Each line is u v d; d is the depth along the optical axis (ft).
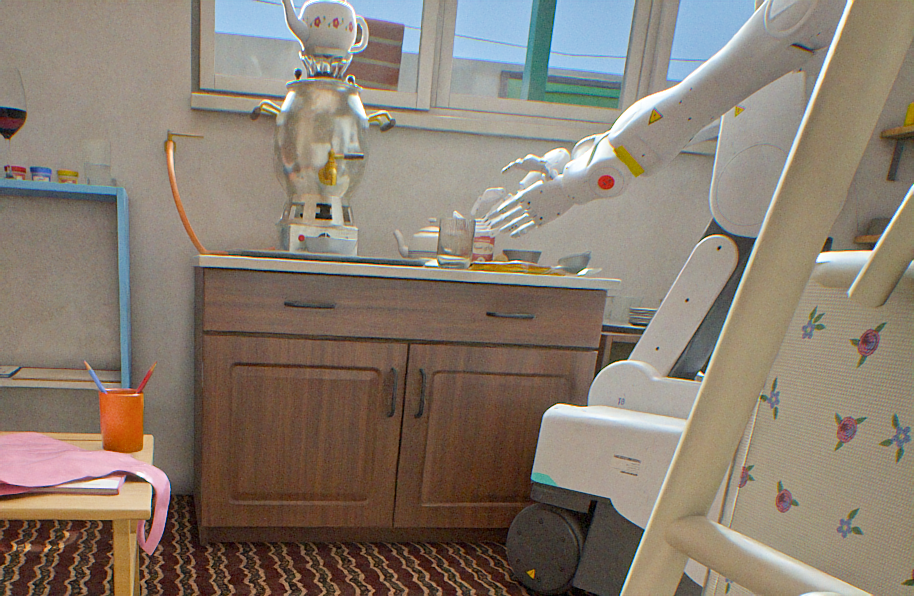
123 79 6.513
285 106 6.054
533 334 6.115
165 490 4.113
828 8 3.714
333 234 6.217
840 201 0.966
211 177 6.853
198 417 6.514
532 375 6.228
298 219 6.234
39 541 6.233
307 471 6.198
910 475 1.097
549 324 6.108
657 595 1.278
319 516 6.334
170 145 6.200
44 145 6.581
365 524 6.418
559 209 5.259
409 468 6.318
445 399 6.178
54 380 6.452
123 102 6.567
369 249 7.251
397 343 5.979
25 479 3.793
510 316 5.927
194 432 7.329
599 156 4.840
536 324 6.092
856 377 1.186
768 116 4.556
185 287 7.115
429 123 6.889
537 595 5.716
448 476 6.393
